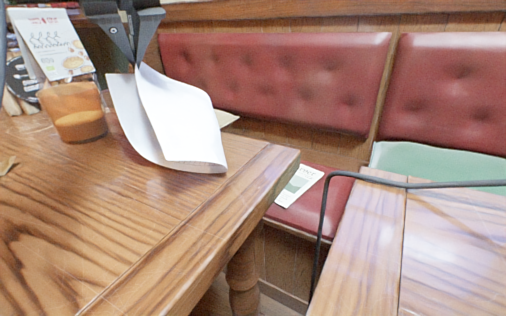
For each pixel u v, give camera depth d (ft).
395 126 2.504
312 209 2.085
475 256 0.599
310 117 2.922
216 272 0.671
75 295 0.557
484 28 1.954
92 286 0.574
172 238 0.687
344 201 2.247
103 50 4.833
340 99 2.659
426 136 2.402
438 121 2.299
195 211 0.777
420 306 0.506
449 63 2.062
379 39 2.239
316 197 2.217
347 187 2.380
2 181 0.971
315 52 2.544
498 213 0.716
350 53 2.388
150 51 3.604
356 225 0.699
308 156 3.126
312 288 1.375
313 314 0.501
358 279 0.561
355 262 0.599
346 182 2.404
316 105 2.822
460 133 2.261
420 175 1.742
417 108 2.362
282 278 2.689
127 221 0.752
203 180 0.919
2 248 0.682
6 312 0.531
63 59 1.345
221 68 3.230
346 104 2.686
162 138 0.769
